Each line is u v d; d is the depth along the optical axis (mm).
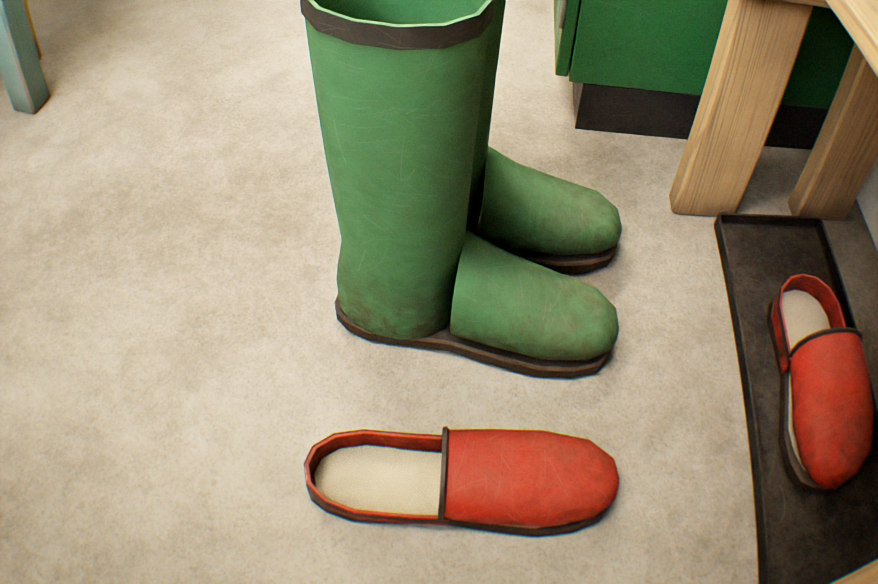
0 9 790
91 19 1147
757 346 621
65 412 508
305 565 422
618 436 545
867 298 666
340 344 631
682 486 492
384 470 492
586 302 605
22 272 647
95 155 837
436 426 557
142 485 462
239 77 1013
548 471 451
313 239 750
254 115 937
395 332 611
